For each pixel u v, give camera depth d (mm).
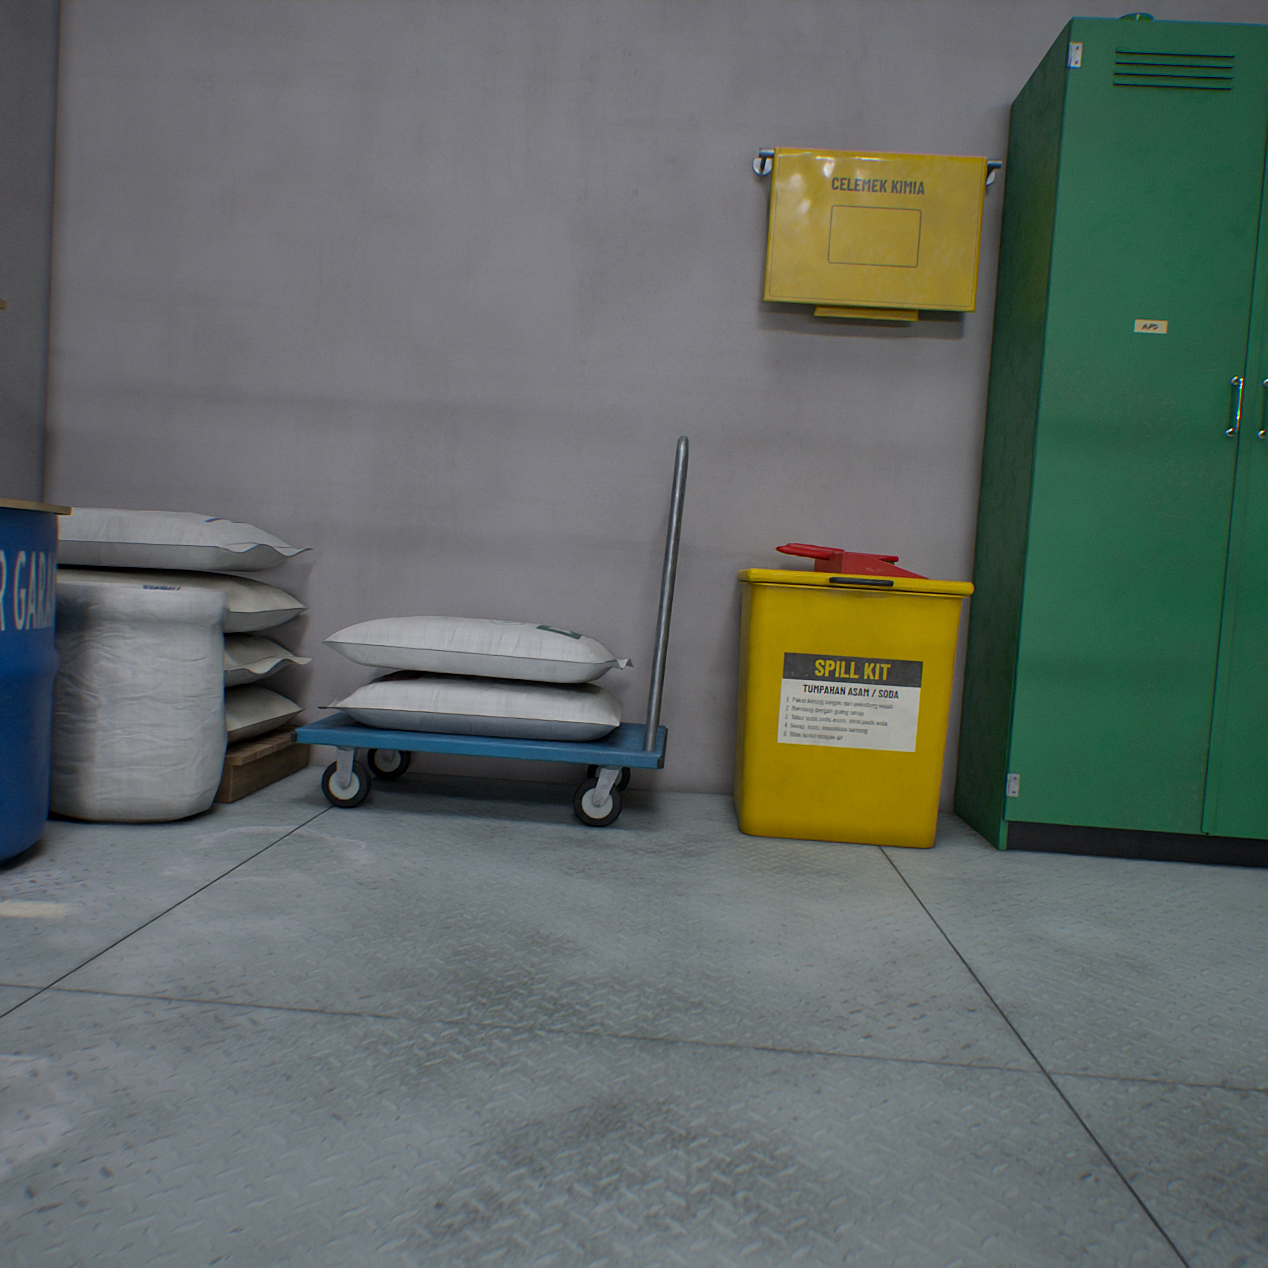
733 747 2922
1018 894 2119
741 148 2838
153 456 2958
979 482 2853
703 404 2878
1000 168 2809
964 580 2869
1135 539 2410
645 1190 1009
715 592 2903
